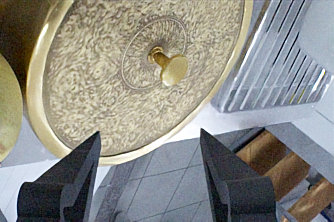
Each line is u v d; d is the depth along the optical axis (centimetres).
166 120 40.7
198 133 54.7
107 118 35.9
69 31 29.0
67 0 27.4
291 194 370.2
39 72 29.3
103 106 34.8
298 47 57.2
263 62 50.8
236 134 248.6
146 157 208.6
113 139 37.8
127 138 38.8
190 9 34.5
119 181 206.6
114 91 34.6
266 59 50.6
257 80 55.4
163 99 38.8
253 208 19.5
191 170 240.7
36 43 27.9
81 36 29.8
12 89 26.8
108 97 34.6
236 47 40.7
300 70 61.1
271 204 19.4
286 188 270.1
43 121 31.8
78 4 28.2
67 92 31.8
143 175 216.0
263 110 61.7
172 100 39.6
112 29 31.0
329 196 258.2
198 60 38.6
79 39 29.8
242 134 253.0
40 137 32.5
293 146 137.9
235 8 37.7
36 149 40.1
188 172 240.0
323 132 130.4
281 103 59.2
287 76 56.0
